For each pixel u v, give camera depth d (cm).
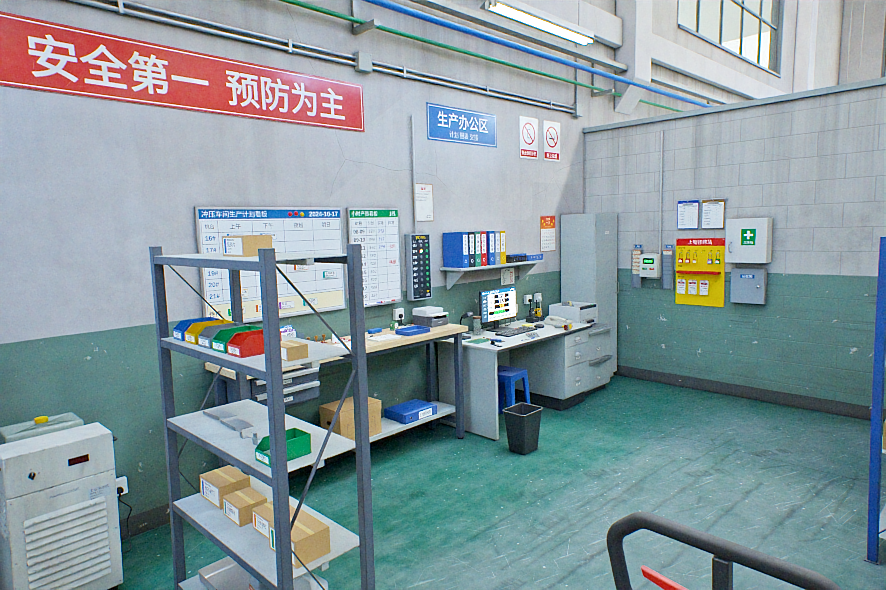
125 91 318.8
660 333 607.2
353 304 208.6
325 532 214.0
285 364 197.3
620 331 639.1
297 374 351.5
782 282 523.6
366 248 438.6
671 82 755.4
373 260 444.0
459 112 504.0
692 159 567.8
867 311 483.1
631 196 615.1
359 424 213.0
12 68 284.7
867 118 471.5
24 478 251.2
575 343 530.5
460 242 482.0
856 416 495.7
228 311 364.1
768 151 521.7
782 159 514.7
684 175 574.6
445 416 476.4
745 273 537.2
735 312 553.6
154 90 329.0
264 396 336.8
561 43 577.4
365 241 437.6
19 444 261.9
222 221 358.9
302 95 394.6
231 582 264.1
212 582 264.7
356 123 427.3
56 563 260.9
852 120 478.2
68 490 262.7
